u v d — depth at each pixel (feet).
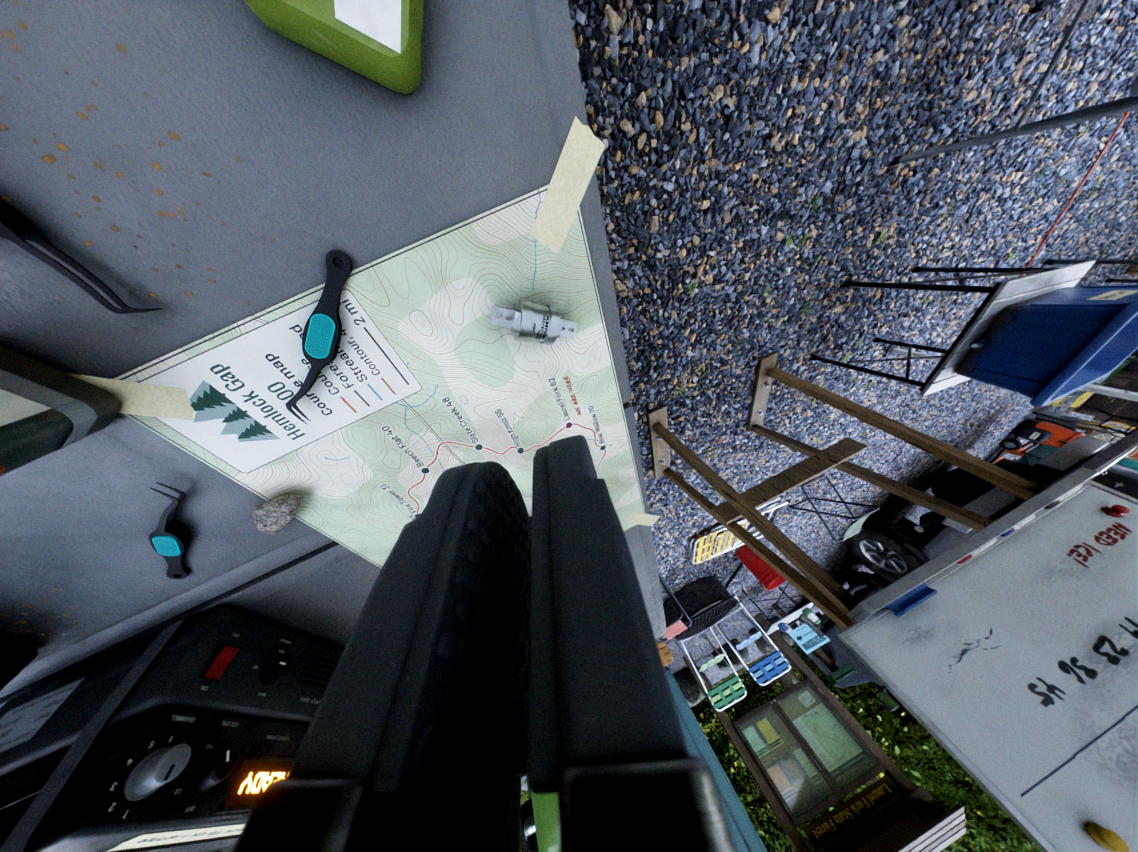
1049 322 2.798
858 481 9.212
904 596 2.111
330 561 0.895
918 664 1.981
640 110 2.377
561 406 0.852
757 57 2.419
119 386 0.510
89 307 0.451
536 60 0.463
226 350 0.533
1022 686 1.786
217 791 0.678
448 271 0.579
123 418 0.541
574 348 0.762
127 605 0.753
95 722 0.633
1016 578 2.132
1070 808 1.467
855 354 5.278
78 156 0.375
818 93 2.699
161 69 0.361
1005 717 1.726
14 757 0.626
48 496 0.568
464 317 0.635
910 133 3.236
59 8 0.318
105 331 0.471
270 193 0.449
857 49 2.612
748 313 3.922
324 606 0.996
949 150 3.071
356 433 0.698
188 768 0.651
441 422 0.755
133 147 0.386
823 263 3.879
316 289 0.528
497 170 0.522
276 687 0.874
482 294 0.622
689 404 4.541
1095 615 1.894
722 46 2.305
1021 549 2.235
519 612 0.181
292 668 0.939
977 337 3.247
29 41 0.323
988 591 2.128
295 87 0.402
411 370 0.660
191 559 0.742
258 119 0.407
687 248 3.138
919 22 2.640
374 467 0.763
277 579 0.868
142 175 0.400
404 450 0.764
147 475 0.605
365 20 0.353
